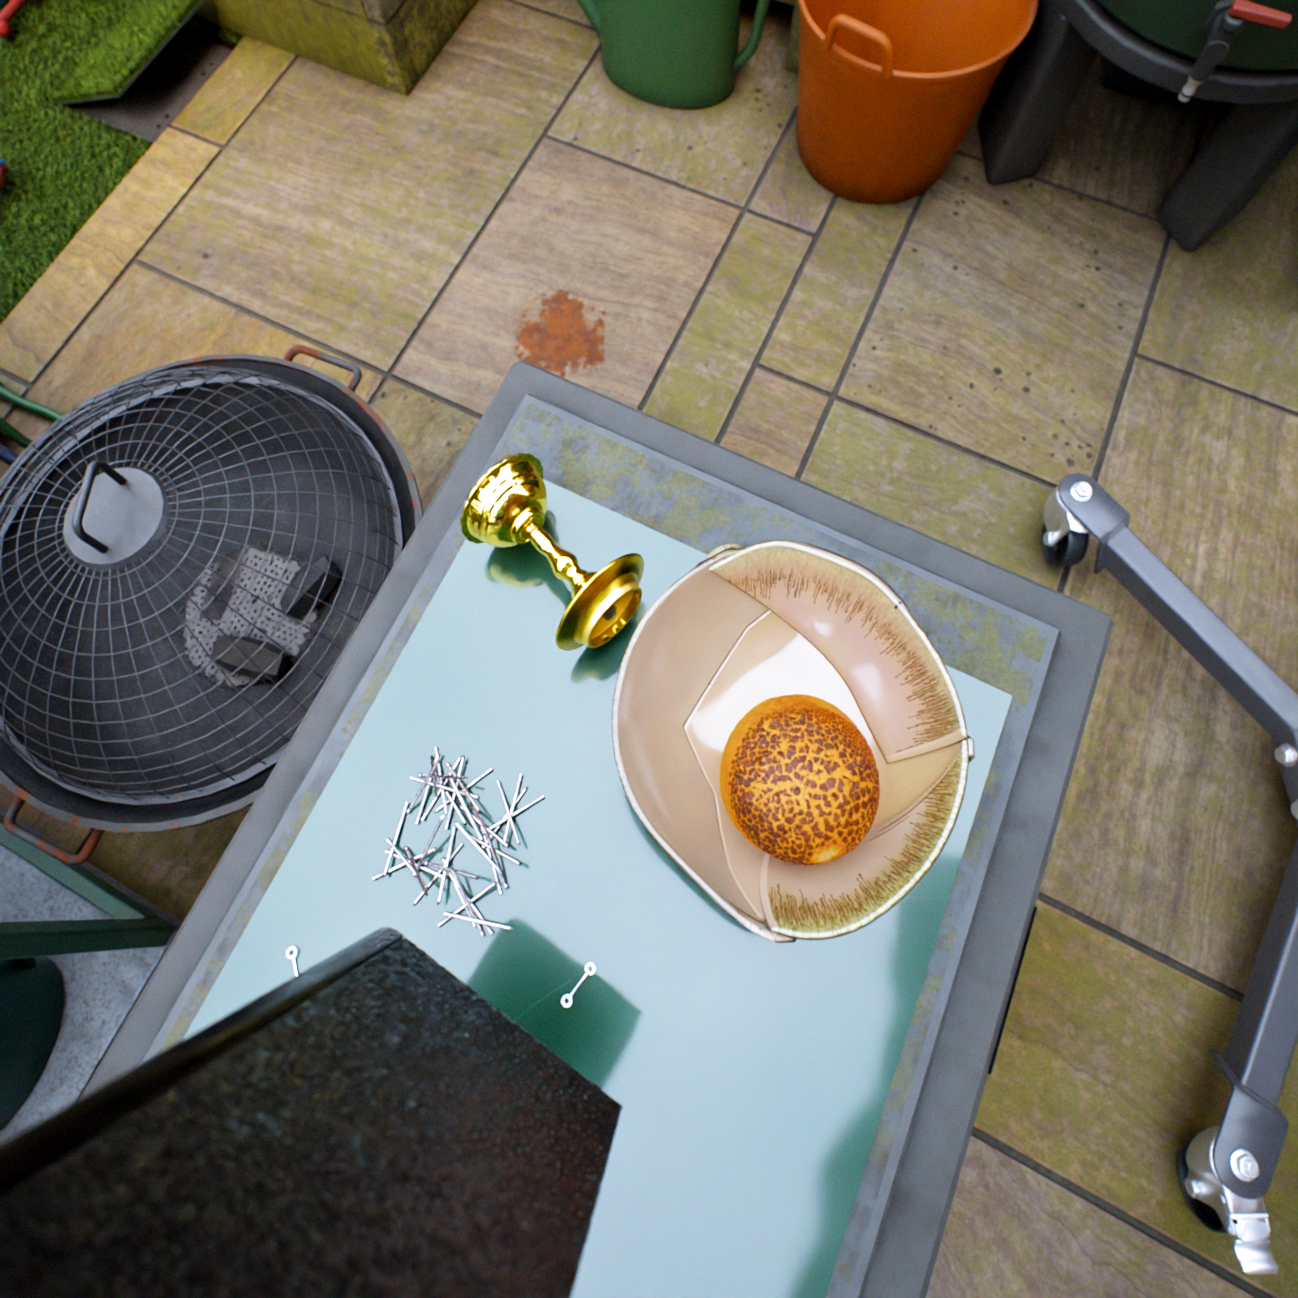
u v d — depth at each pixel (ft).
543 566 1.952
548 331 4.449
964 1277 2.993
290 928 1.697
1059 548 3.840
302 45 5.131
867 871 1.562
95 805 2.584
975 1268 3.001
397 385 4.371
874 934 1.658
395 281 4.607
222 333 4.527
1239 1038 3.003
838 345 4.365
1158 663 3.731
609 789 1.771
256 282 4.638
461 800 1.744
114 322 4.578
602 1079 1.586
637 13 4.525
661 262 4.590
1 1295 0.464
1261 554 3.892
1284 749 3.308
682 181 4.785
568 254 4.630
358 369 3.107
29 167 5.037
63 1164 0.556
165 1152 0.612
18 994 2.742
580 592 1.626
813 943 1.655
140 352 4.502
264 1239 0.595
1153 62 3.572
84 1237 0.520
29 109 5.236
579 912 1.689
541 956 1.664
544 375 2.203
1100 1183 3.075
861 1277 1.473
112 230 4.802
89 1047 2.890
